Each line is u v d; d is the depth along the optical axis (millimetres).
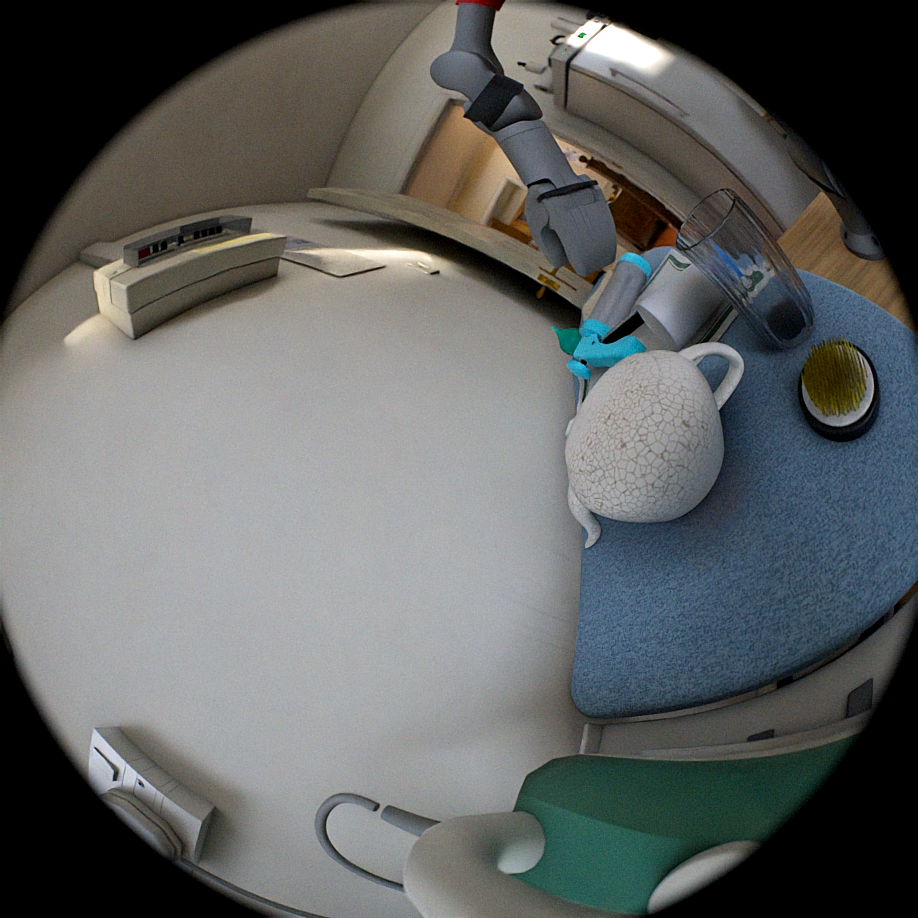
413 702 164
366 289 517
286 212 870
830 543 52
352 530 226
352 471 259
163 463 173
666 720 105
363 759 124
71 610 60
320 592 186
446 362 445
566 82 371
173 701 87
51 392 97
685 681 97
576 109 577
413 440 314
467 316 621
